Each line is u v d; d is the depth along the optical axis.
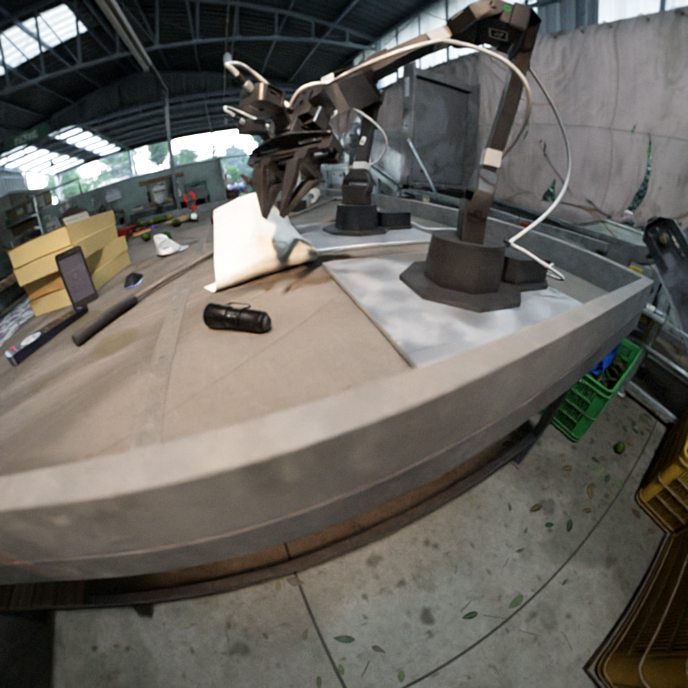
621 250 0.976
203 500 0.114
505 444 0.958
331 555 0.522
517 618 0.440
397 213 0.815
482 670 0.341
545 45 1.495
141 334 0.341
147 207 2.565
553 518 0.674
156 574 0.530
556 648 0.334
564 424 0.953
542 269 0.429
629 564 0.450
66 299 0.458
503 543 0.643
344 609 0.525
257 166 0.356
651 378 1.181
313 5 2.803
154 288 0.476
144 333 0.343
